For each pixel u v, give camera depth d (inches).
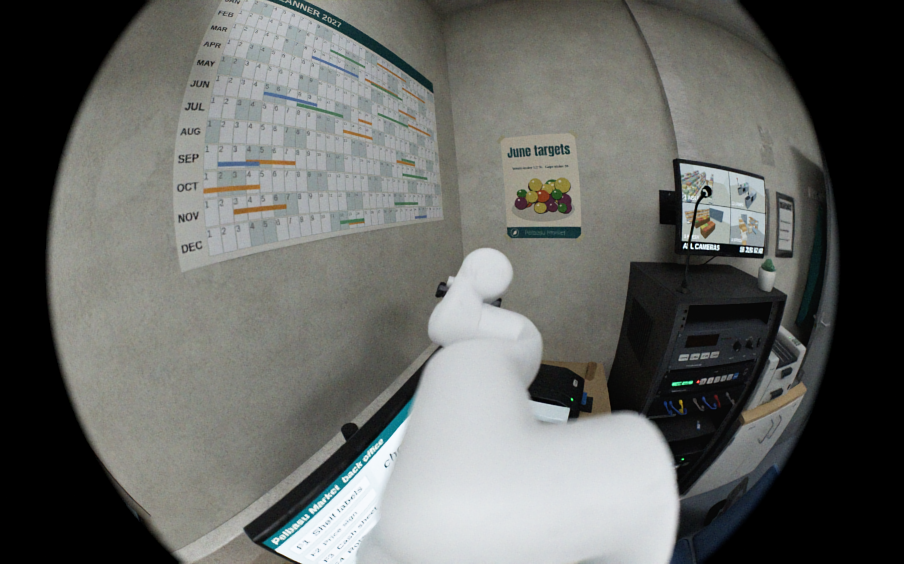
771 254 15.02
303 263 15.82
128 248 4.55
